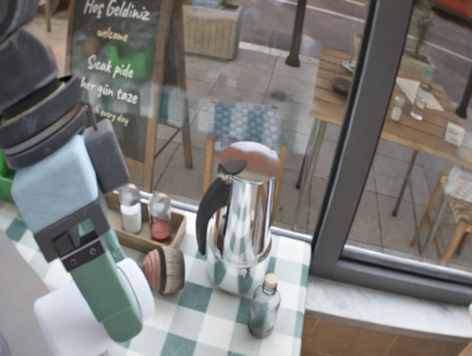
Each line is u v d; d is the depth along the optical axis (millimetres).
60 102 199
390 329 854
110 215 654
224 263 537
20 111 195
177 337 507
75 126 215
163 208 578
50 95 203
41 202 194
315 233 897
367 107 683
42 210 196
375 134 708
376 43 616
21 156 197
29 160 199
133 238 593
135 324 257
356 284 927
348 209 813
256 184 470
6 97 187
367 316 863
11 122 184
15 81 185
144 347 487
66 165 194
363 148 729
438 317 868
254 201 483
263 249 543
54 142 203
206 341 509
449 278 888
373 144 720
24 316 460
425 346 976
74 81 213
